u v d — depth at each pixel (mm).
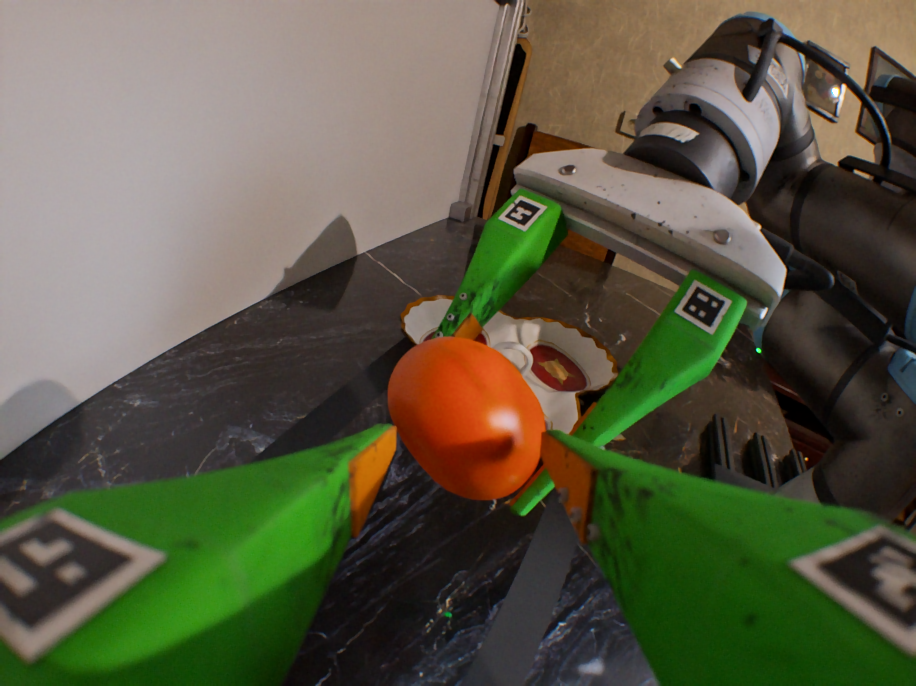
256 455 294
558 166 154
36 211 182
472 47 661
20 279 186
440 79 623
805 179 157
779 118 129
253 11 273
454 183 861
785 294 271
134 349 323
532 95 1263
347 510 56
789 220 174
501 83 757
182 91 260
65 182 198
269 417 330
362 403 370
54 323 229
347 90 449
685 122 128
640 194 133
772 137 127
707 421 442
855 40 602
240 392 346
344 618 205
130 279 295
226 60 282
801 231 166
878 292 118
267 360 391
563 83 1198
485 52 714
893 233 103
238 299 442
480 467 102
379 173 599
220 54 272
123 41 182
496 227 156
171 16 206
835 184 138
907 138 144
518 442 103
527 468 108
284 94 367
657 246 132
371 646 193
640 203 131
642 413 115
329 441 324
